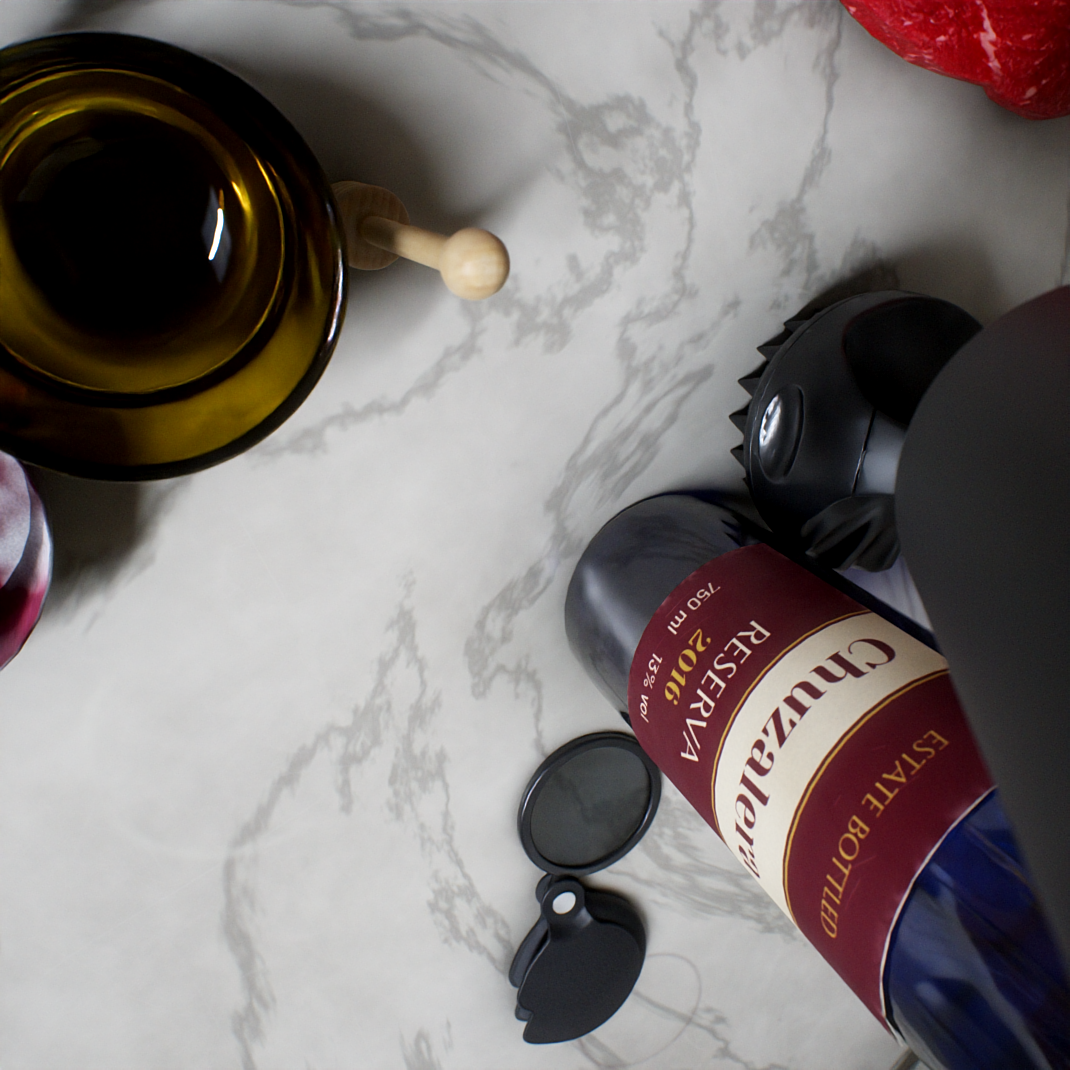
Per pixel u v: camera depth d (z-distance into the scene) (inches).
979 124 13.17
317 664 11.96
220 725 11.73
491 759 13.32
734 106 11.79
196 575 11.08
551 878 14.17
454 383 11.53
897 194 13.02
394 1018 14.04
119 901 11.93
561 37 10.79
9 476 9.83
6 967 11.64
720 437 13.14
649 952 15.55
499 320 11.50
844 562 12.36
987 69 12.16
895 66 12.44
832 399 11.01
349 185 9.93
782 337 13.02
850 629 9.39
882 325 11.46
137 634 11.03
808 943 16.92
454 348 11.40
